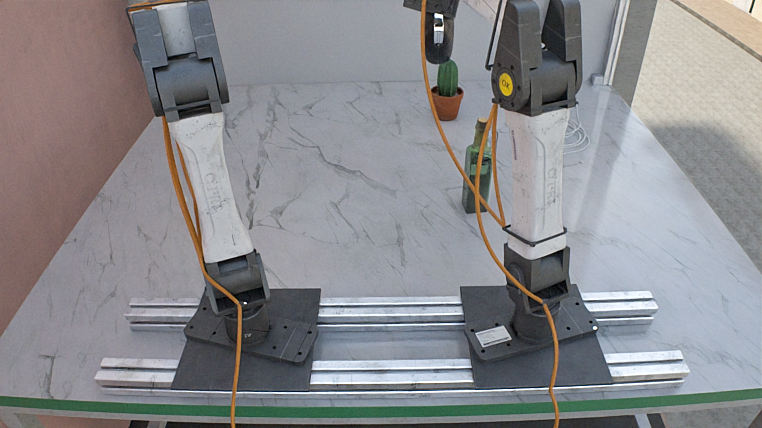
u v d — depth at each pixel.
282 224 1.073
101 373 0.735
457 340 0.831
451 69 1.338
